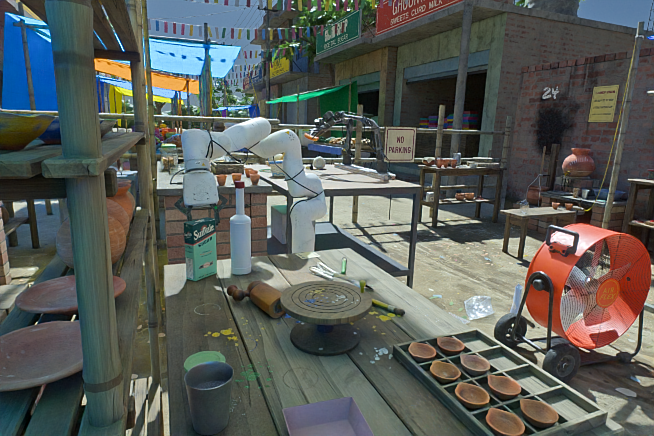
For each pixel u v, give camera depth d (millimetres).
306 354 821
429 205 5301
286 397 689
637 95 4497
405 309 1041
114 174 326
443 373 749
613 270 2208
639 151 4506
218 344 849
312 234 1655
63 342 430
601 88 4850
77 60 273
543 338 2372
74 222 294
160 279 3235
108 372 322
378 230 5014
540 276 2106
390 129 5314
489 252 4226
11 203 3902
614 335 2234
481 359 775
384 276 1271
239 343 855
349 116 3248
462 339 885
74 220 294
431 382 707
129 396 385
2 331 473
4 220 3543
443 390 682
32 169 266
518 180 6056
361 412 658
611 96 4748
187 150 1223
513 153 6114
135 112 1107
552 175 5364
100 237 303
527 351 2321
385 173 3217
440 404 683
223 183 2536
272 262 1381
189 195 1198
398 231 4993
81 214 292
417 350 817
